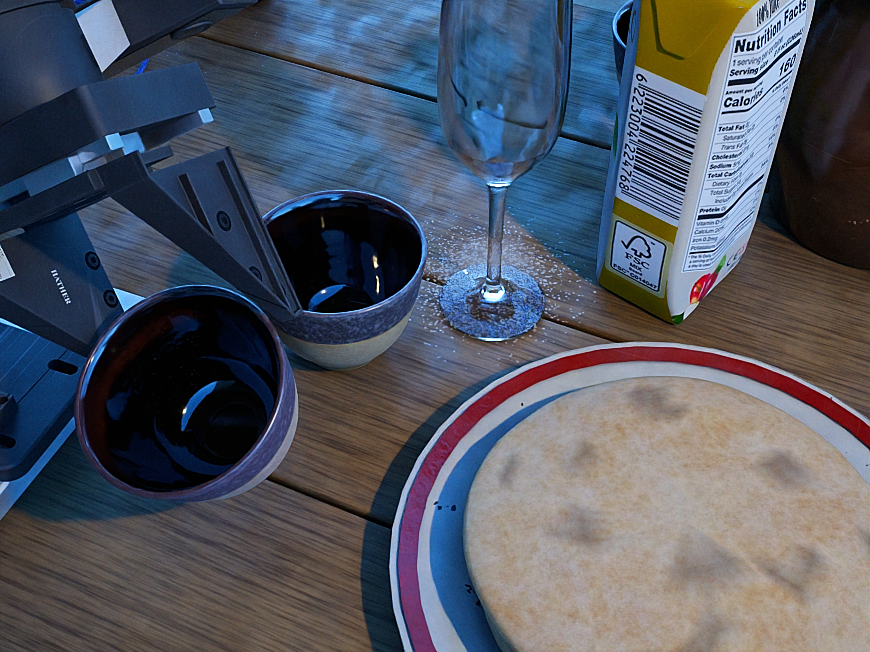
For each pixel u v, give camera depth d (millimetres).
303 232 574
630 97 513
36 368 541
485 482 478
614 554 447
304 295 587
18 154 388
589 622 426
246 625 477
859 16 531
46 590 489
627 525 457
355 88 745
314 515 515
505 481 477
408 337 591
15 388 533
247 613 481
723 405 508
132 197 380
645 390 515
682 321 598
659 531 455
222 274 419
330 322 513
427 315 602
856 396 563
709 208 533
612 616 427
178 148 701
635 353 555
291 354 583
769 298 610
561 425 501
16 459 504
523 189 674
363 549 502
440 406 559
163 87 407
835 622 428
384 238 574
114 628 476
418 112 727
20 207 389
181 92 416
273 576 493
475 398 536
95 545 504
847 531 457
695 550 447
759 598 433
